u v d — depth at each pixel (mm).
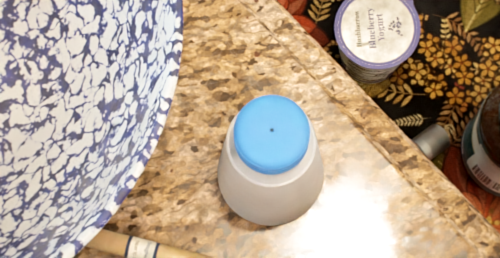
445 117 1019
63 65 691
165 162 707
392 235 695
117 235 685
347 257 692
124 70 649
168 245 695
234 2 730
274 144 596
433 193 707
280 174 613
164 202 701
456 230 697
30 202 654
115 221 698
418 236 695
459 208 707
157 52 618
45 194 652
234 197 670
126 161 601
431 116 1020
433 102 1023
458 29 1037
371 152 707
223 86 717
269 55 722
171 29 603
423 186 708
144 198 702
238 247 694
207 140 710
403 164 711
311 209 699
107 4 669
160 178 704
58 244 592
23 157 681
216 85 718
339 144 708
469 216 706
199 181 704
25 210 651
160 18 620
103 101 660
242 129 599
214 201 701
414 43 957
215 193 702
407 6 964
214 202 701
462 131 1016
